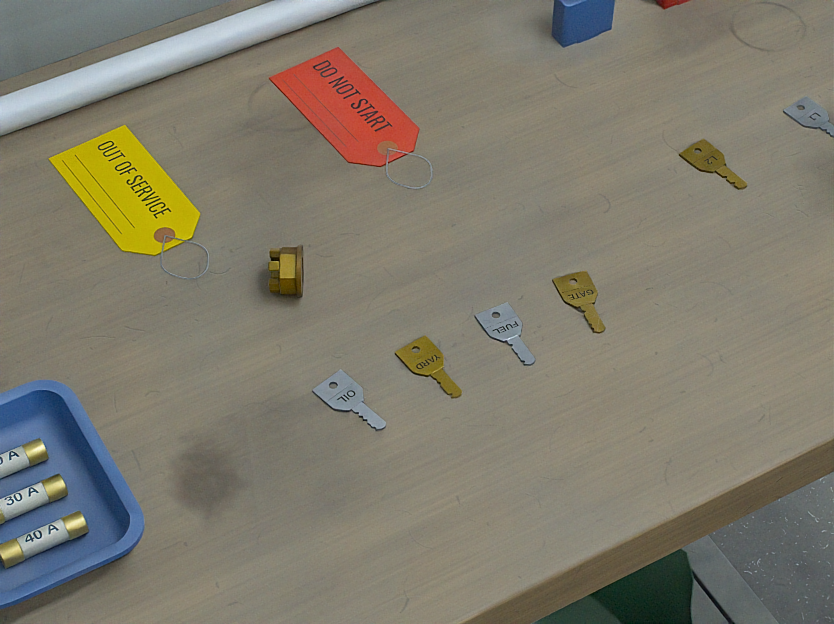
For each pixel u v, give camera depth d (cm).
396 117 131.8
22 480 110.8
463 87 134.1
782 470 113.4
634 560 111.3
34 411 113.1
